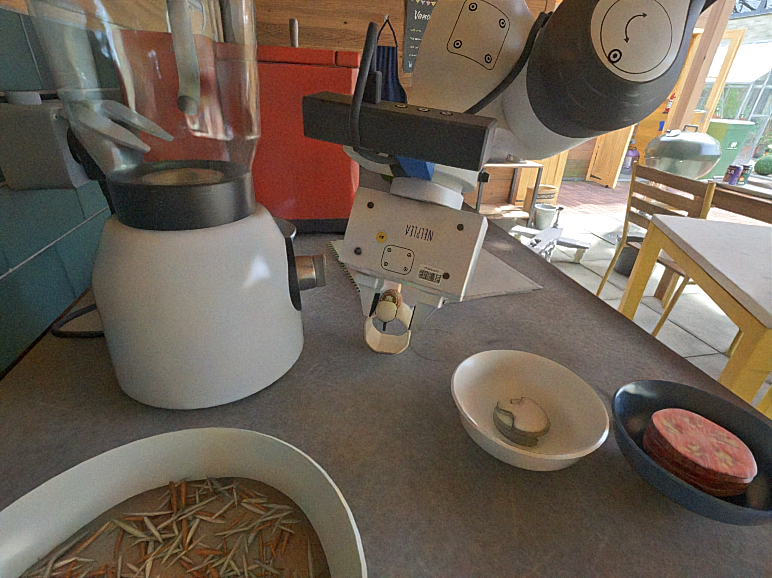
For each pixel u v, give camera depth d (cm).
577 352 41.9
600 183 574.7
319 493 19.6
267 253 31.0
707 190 158.2
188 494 21.3
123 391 33.8
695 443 26.7
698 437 27.2
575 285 56.6
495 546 23.6
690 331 220.1
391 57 316.6
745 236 73.1
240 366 30.9
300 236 69.5
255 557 18.7
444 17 32.8
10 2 40.0
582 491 27.2
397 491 26.6
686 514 26.0
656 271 294.8
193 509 20.4
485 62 32.4
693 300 254.6
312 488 20.0
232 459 22.0
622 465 29.3
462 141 22.5
